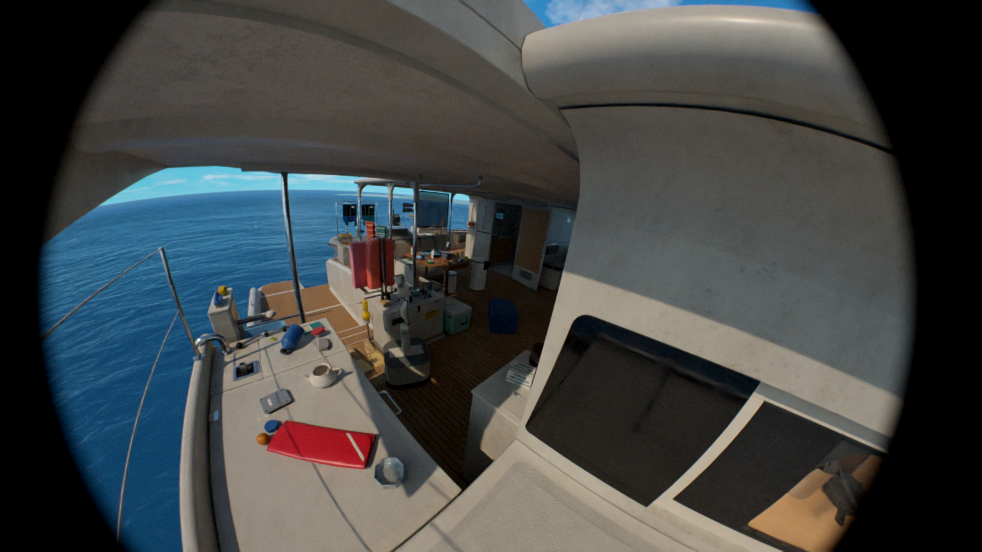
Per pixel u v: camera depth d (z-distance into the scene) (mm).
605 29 151
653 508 465
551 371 606
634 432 468
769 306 266
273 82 253
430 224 5437
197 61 140
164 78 137
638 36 137
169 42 88
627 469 489
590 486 582
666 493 455
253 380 921
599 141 349
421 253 4363
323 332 1406
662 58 139
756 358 287
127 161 338
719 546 314
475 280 4842
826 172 133
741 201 259
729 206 278
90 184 194
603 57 169
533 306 4465
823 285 195
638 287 427
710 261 328
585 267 496
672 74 146
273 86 266
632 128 287
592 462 560
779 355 257
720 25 89
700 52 114
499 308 3500
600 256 469
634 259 422
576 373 554
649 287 412
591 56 175
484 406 1109
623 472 497
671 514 438
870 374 129
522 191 2632
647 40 135
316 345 1272
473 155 885
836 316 181
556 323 575
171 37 84
